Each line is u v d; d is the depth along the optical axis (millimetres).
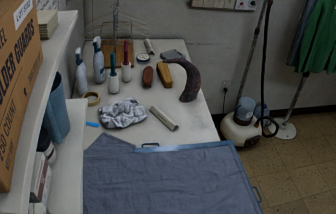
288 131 2629
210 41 1997
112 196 859
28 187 218
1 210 174
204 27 1906
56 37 433
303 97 2745
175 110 1307
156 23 1769
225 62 2165
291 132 2628
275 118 2761
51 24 429
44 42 413
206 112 1340
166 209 875
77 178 503
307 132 2697
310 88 2689
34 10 309
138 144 1095
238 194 987
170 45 1788
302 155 2430
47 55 384
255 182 2102
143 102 1304
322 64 2068
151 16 1724
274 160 2325
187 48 1976
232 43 2067
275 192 2054
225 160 1109
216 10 1846
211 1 1737
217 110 2485
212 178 1024
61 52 413
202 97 1425
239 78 2317
